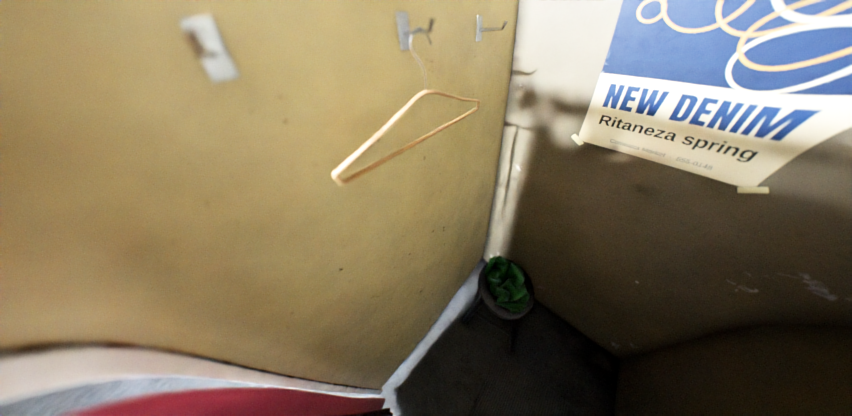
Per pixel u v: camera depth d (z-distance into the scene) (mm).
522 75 661
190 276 191
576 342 926
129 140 135
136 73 129
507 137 816
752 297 406
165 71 141
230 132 190
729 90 330
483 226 1096
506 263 929
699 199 428
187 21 141
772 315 395
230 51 171
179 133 159
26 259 118
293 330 327
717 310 468
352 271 400
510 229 1048
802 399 351
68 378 146
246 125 199
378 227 418
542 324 1025
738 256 400
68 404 807
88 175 124
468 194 752
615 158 551
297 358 354
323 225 312
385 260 479
